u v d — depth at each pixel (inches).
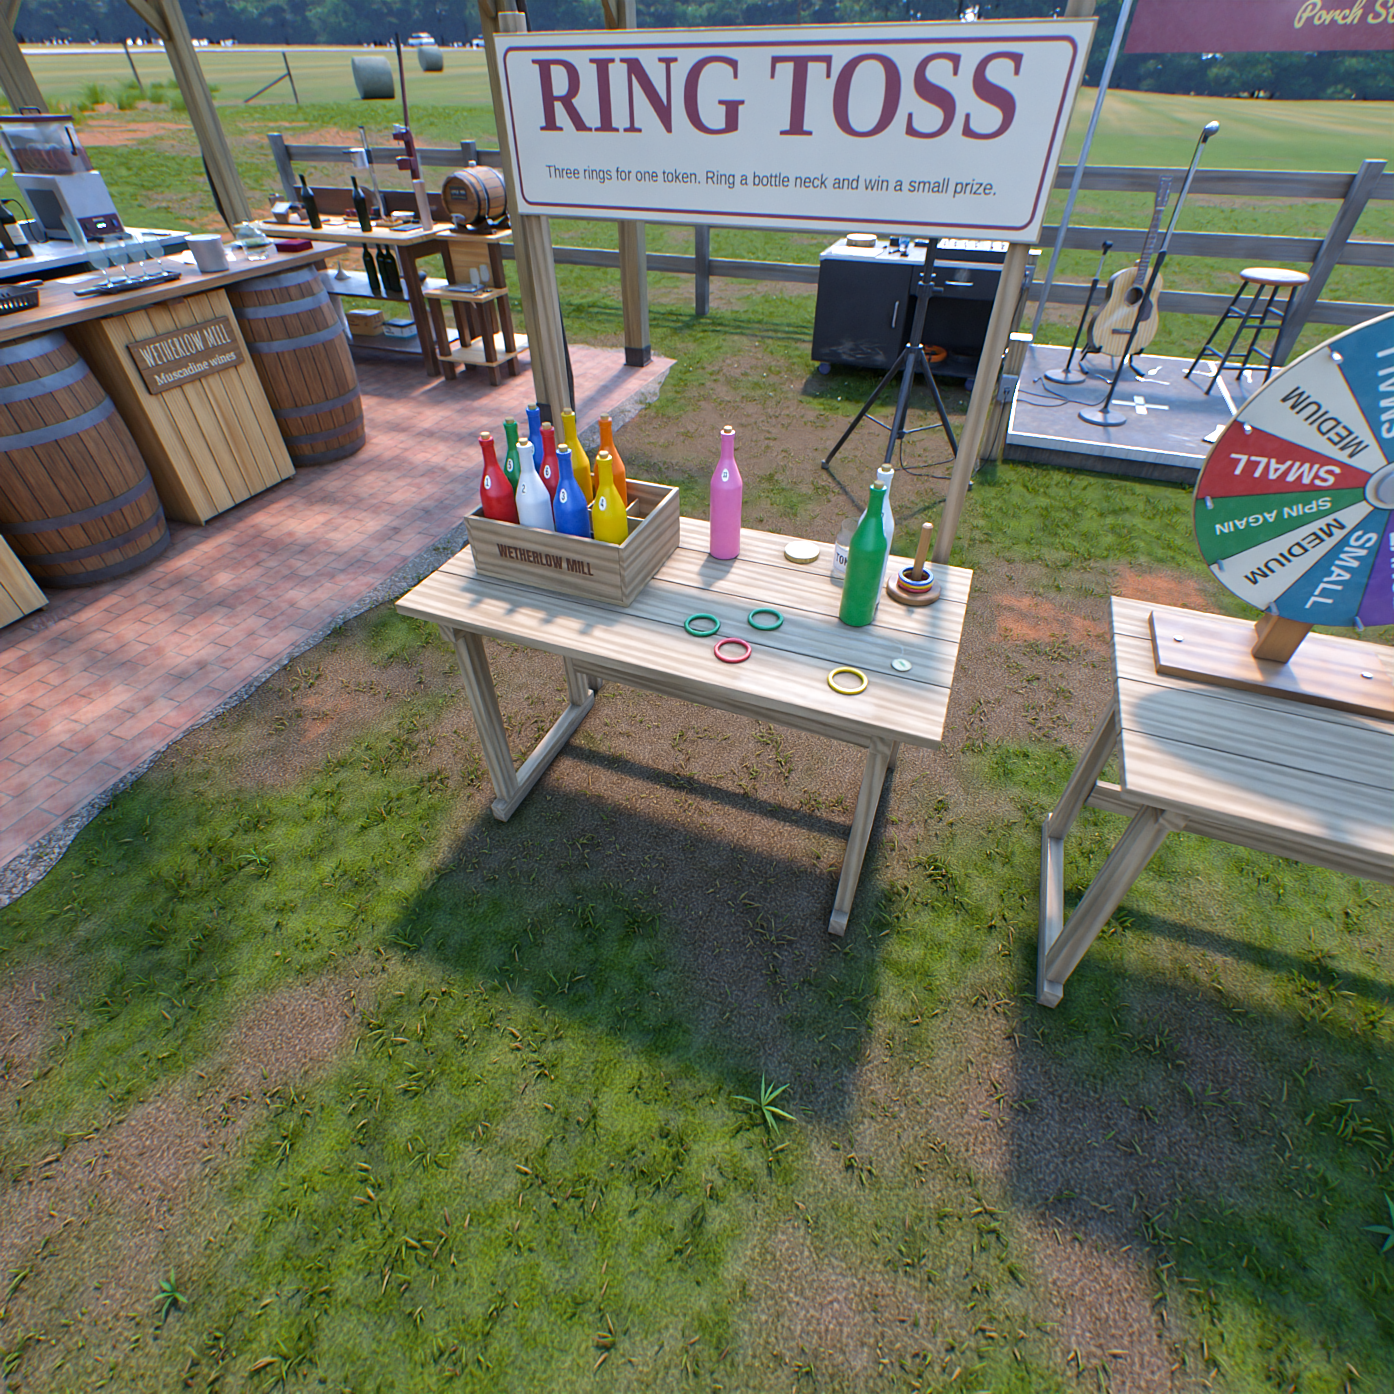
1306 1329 48.80
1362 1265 51.38
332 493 146.58
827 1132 58.03
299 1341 48.66
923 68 47.40
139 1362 47.92
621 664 57.08
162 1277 51.30
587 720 95.07
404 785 86.60
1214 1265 51.43
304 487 148.80
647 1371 47.43
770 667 56.03
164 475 130.86
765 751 90.54
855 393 190.42
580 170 58.99
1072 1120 58.58
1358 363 41.57
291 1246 52.61
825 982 67.57
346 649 107.14
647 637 59.10
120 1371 47.59
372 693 99.50
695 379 199.90
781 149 53.02
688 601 63.08
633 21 162.35
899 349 189.37
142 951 70.41
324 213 211.03
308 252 138.83
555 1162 56.55
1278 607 51.29
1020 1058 62.27
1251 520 48.54
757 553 69.27
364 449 163.65
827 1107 59.43
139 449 128.88
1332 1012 65.12
